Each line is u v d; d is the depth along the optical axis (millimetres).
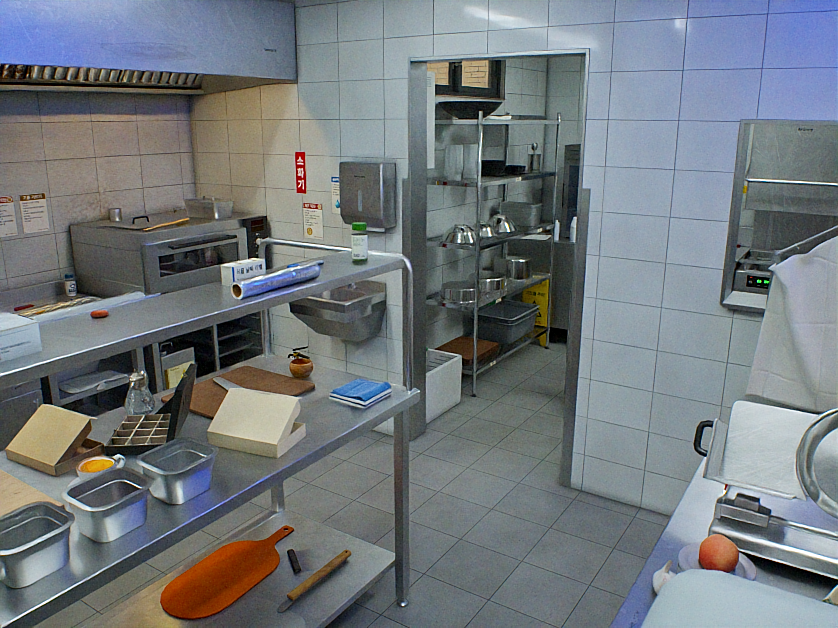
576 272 3242
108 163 4025
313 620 2288
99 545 1538
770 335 2763
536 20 3073
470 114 4387
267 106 4064
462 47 3300
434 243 4587
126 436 2055
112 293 3772
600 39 2940
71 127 3802
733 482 1435
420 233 3786
